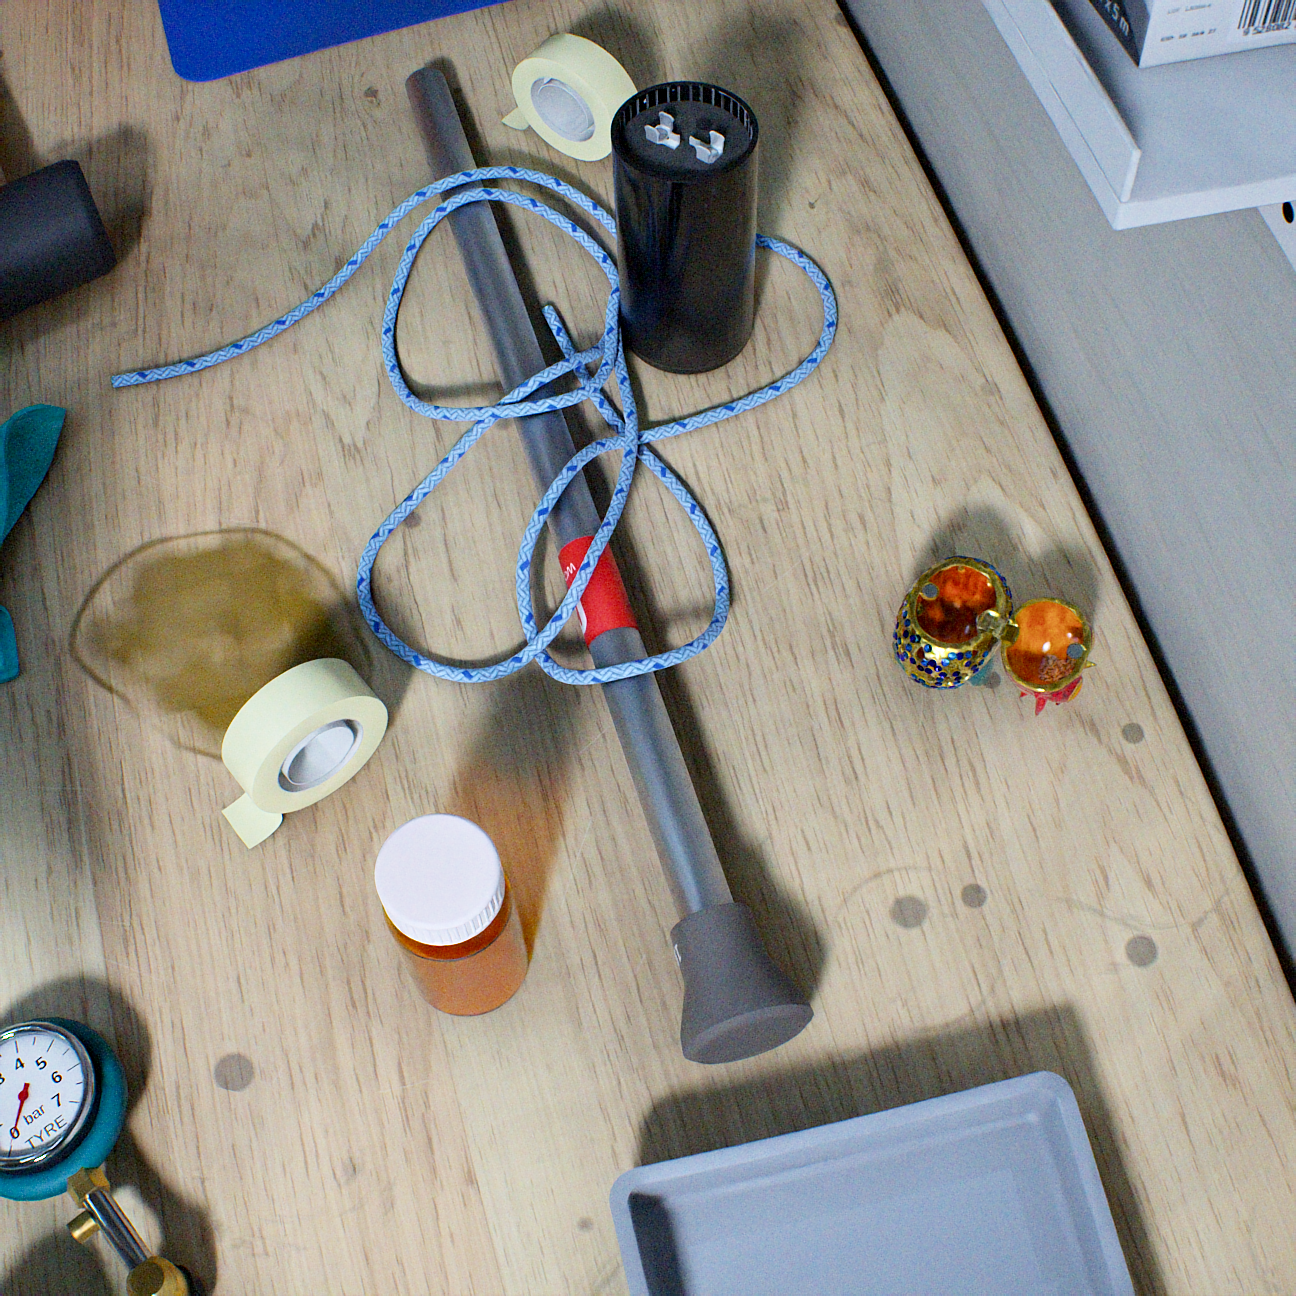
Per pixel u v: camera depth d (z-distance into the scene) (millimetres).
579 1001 590
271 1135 569
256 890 611
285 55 811
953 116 747
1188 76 337
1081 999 585
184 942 602
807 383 709
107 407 714
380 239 738
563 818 622
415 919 518
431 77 776
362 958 599
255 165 778
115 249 757
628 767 612
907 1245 544
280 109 795
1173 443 613
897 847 613
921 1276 539
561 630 658
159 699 648
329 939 602
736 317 691
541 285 737
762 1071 577
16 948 602
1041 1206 548
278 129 788
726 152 630
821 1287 539
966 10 694
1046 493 682
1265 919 626
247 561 675
